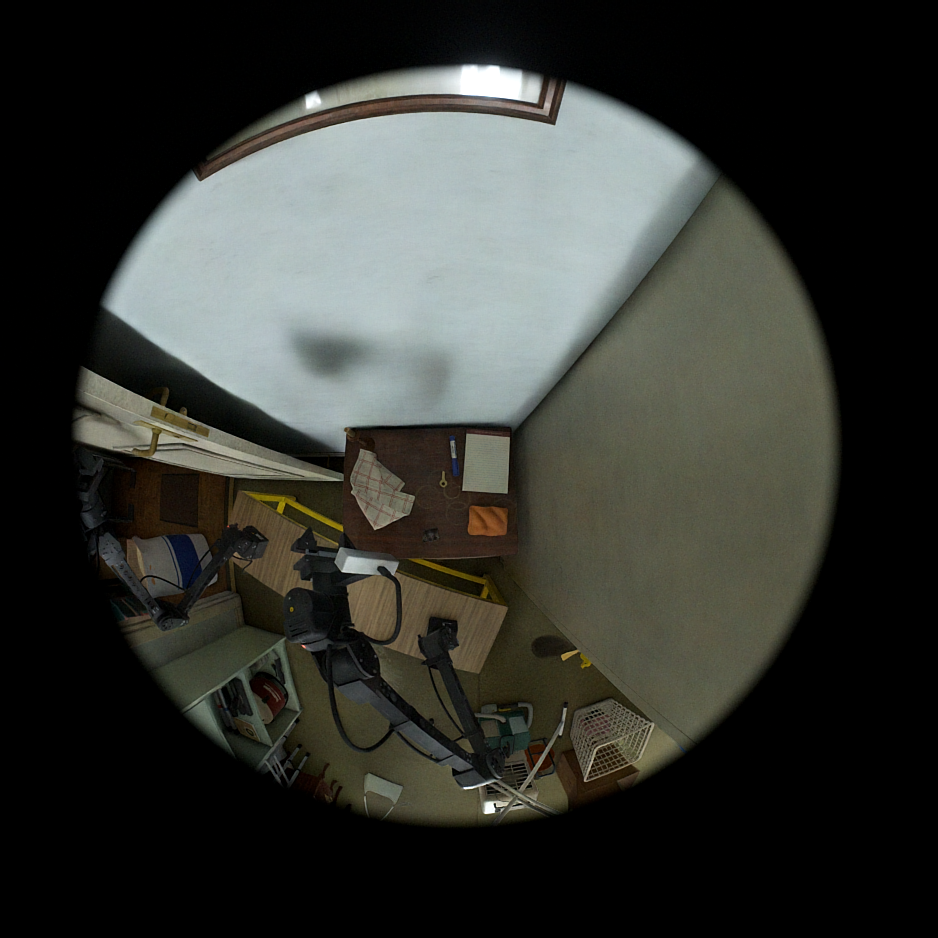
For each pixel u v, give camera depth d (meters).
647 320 0.257
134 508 1.138
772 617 0.078
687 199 0.116
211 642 0.739
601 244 0.210
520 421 0.873
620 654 0.274
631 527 0.312
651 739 0.854
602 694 1.035
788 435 0.094
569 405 0.520
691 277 0.168
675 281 0.192
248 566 0.761
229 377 0.442
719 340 0.156
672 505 0.236
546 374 0.540
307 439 1.011
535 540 0.737
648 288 0.240
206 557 1.077
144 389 0.380
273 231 0.170
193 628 0.674
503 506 0.812
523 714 0.971
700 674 0.127
